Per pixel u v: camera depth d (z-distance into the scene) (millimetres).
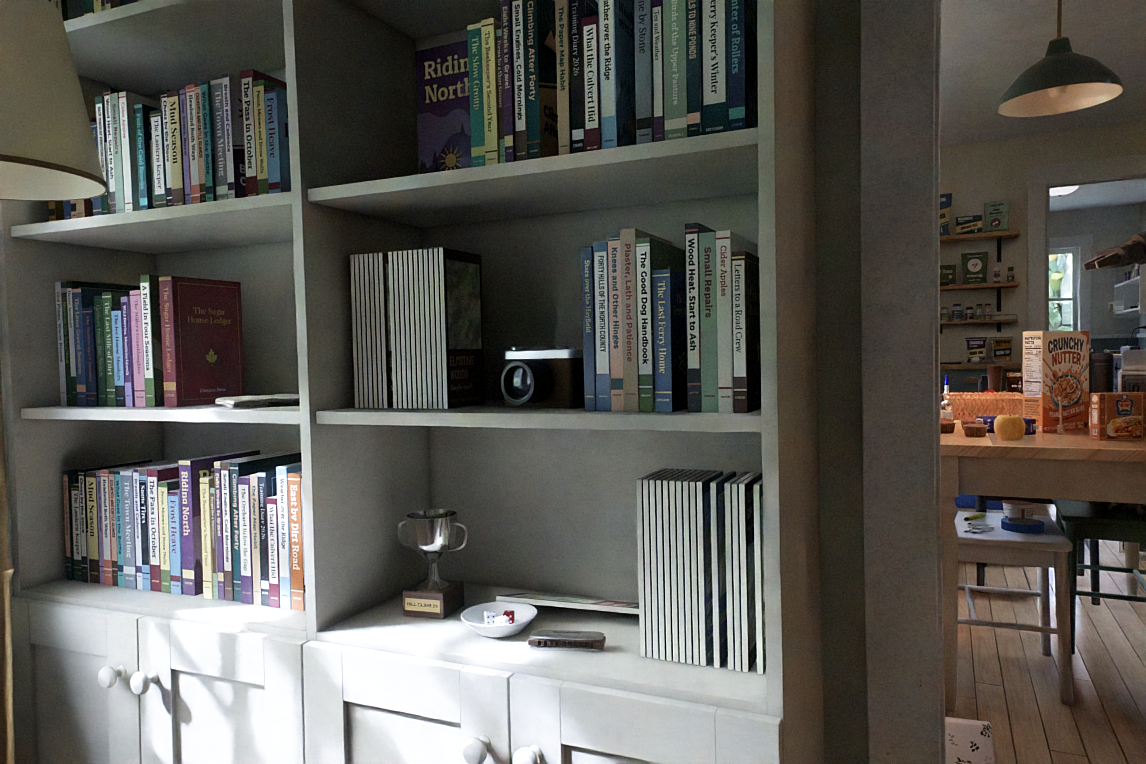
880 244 1093
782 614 895
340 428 1218
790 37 955
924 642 1092
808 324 1079
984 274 5171
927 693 1094
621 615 1211
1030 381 2478
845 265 1131
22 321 1453
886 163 1086
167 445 1699
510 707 1017
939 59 1073
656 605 1033
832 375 1144
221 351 1452
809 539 1073
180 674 1273
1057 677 2515
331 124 1206
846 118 1123
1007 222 5125
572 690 979
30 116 1073
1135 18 3363
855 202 1122
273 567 1291
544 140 1060
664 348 992
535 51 1046
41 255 1483
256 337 1584
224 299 1459
